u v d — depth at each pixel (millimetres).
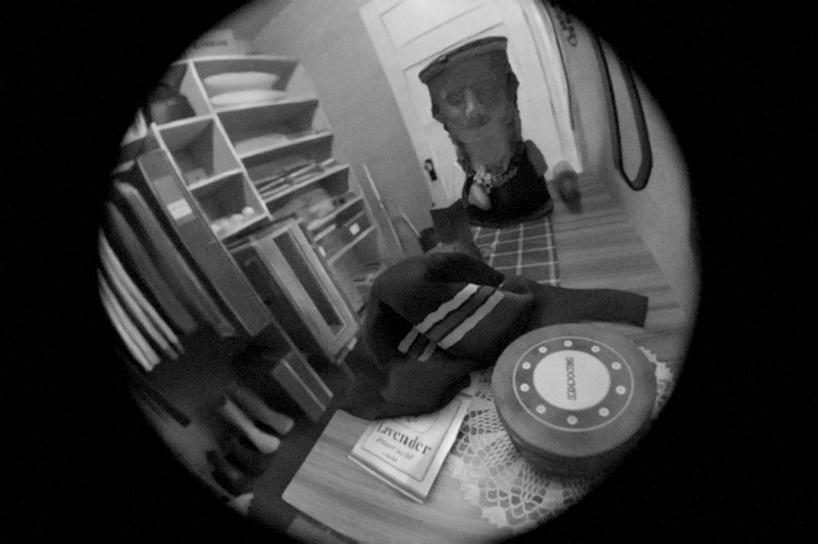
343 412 279
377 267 2463
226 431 1427
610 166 445
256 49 1922
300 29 1715
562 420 149
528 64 1239
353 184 2243
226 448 1225
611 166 437
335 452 237
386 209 2267
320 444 251
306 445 1296
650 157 172
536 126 1384
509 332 250
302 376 1375
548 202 529
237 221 1341
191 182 1421
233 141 1734
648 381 141
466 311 256
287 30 1750
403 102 1601
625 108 284
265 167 1937
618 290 263
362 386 293
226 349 1531
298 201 1804
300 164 1814
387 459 205
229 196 1547
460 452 196
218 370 1468
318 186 2377
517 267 394
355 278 2402
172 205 931
